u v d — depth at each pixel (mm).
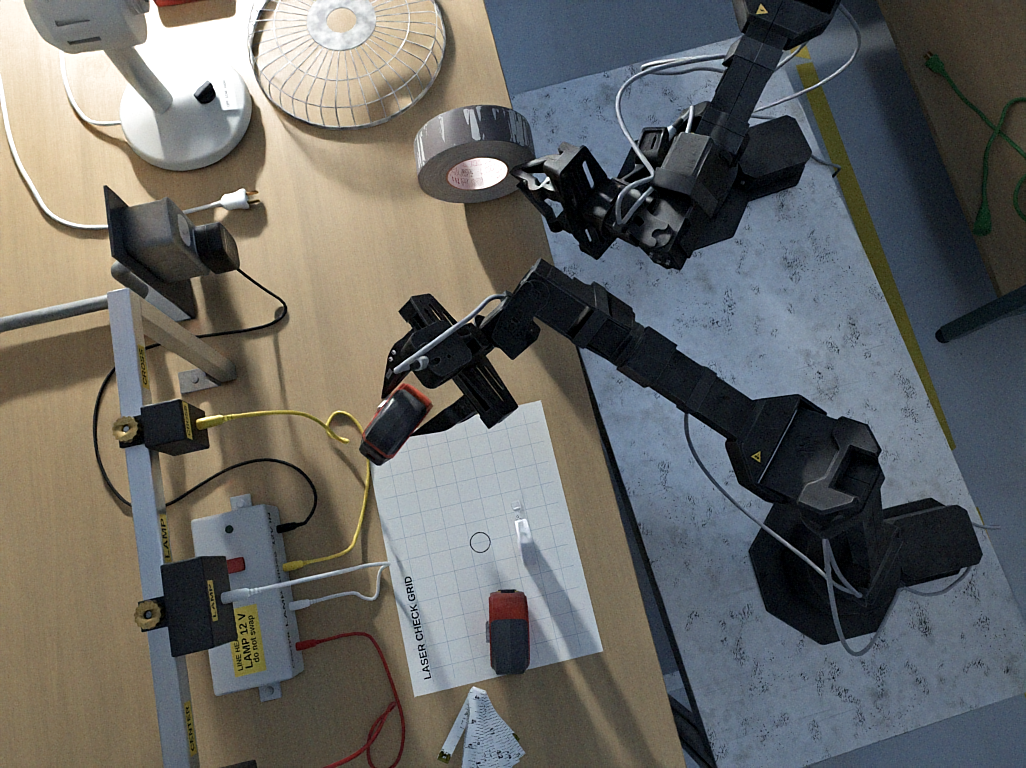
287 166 953
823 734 967
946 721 1637
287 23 1001
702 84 1184
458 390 886
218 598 587
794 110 1173
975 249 1889
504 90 977
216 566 598
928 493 1038
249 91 977
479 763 787
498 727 798
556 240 1124
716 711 974
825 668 986
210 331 903
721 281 1109
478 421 877
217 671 763
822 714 973
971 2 1822
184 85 934
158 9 1006
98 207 940
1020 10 1817
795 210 1135
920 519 976
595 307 651
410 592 834
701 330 1092
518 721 803
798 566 958
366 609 830
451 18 1002
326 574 631
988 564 1016
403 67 985
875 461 655
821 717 972
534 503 856
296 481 862
